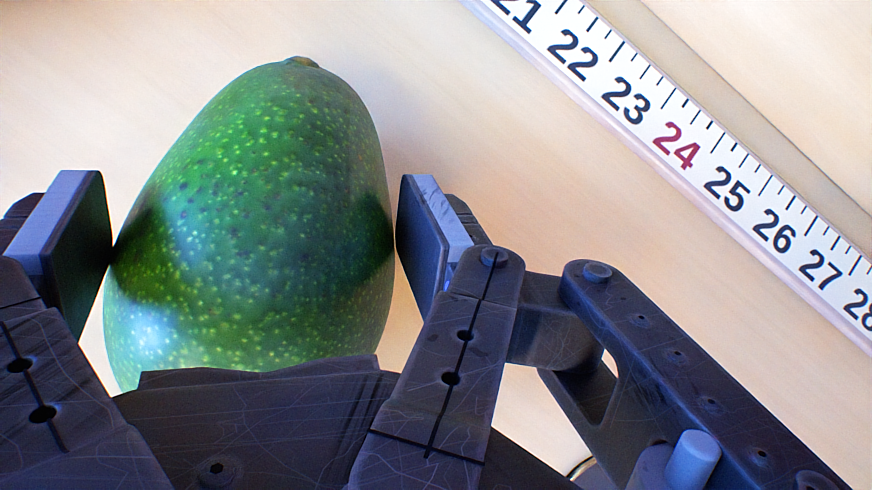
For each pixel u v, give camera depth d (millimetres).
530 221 205
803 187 230
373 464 57
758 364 224
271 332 119
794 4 174
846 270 226
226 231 118
